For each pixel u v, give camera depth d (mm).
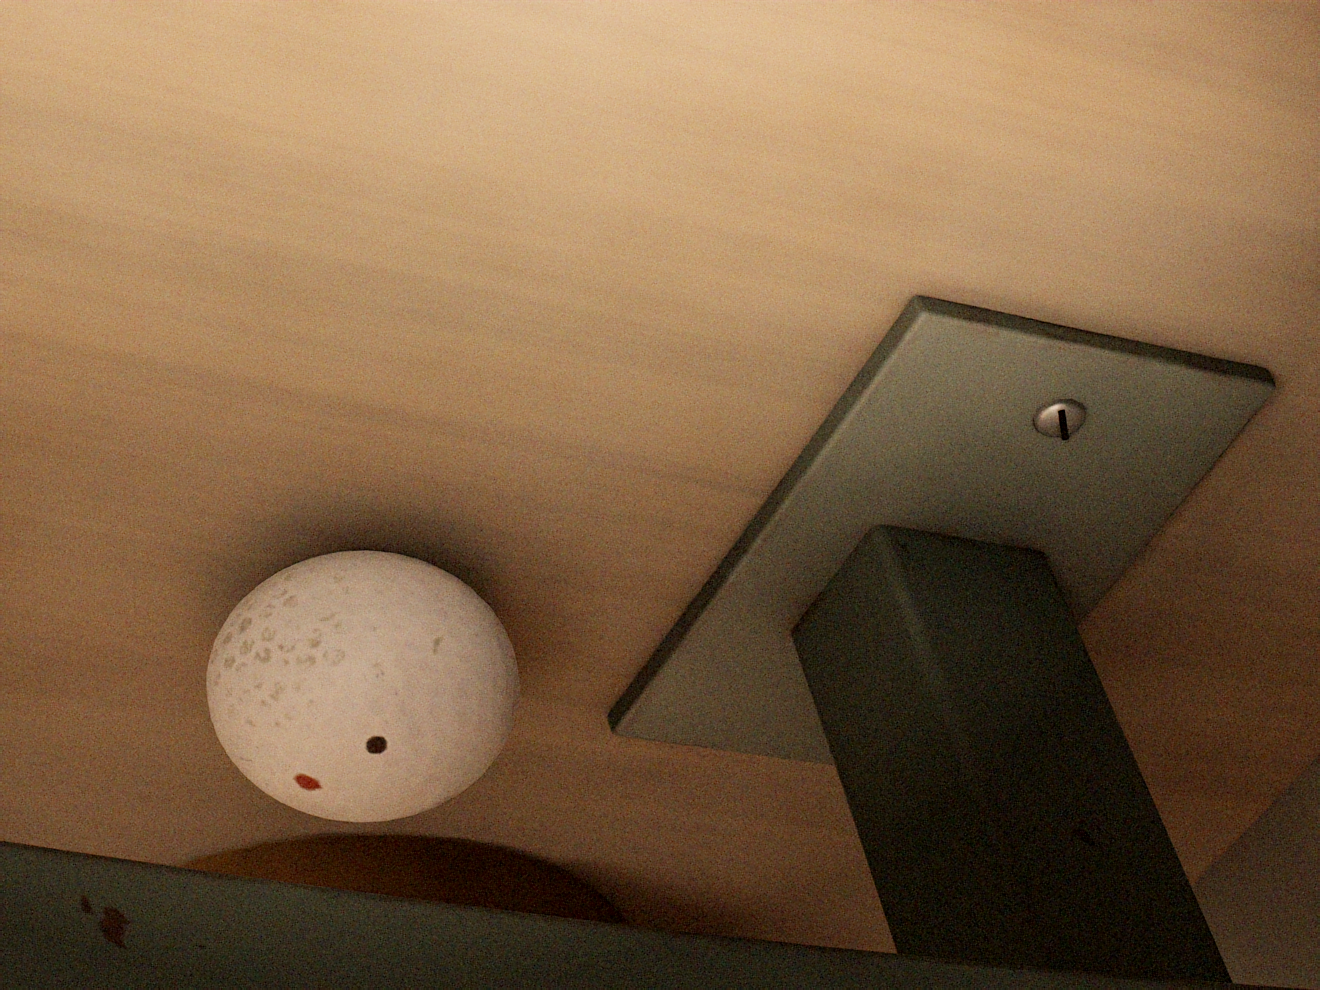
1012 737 365
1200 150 370
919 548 398
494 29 345
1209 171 372
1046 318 386
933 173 367
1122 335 389
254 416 380
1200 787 458
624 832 446
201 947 202
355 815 373
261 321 370
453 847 440
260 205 358
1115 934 336
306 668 367
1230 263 383
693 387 386
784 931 470
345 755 365
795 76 355
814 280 376
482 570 404
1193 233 379
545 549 403
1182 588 425
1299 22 359
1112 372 387
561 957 213
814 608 408
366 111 351
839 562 404
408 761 366
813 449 392
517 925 215
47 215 356
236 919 205
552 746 431
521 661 417
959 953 344
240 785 429
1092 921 337
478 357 378
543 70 350
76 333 368
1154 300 386
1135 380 388
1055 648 387
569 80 351
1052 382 386
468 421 385
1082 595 415
